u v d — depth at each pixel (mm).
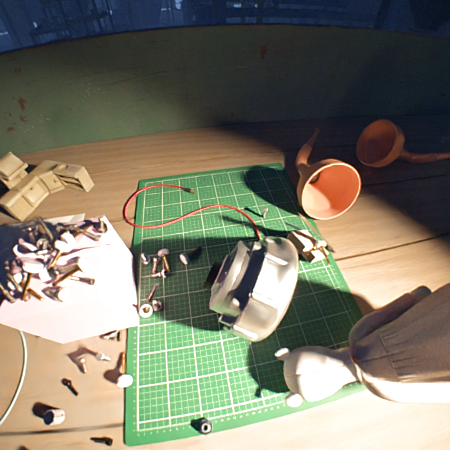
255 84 768
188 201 599
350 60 745
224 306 311
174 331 391
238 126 864
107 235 365
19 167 528
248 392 330
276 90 798
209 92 764
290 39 669
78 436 289
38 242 306
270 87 785
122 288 371
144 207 587
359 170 689
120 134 820
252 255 328
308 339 379
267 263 302
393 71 796
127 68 655
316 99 849
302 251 451
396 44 715
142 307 402
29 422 295
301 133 832
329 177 577
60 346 372
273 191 621
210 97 778
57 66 604
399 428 288
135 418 306
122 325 379
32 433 292
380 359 260
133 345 375
